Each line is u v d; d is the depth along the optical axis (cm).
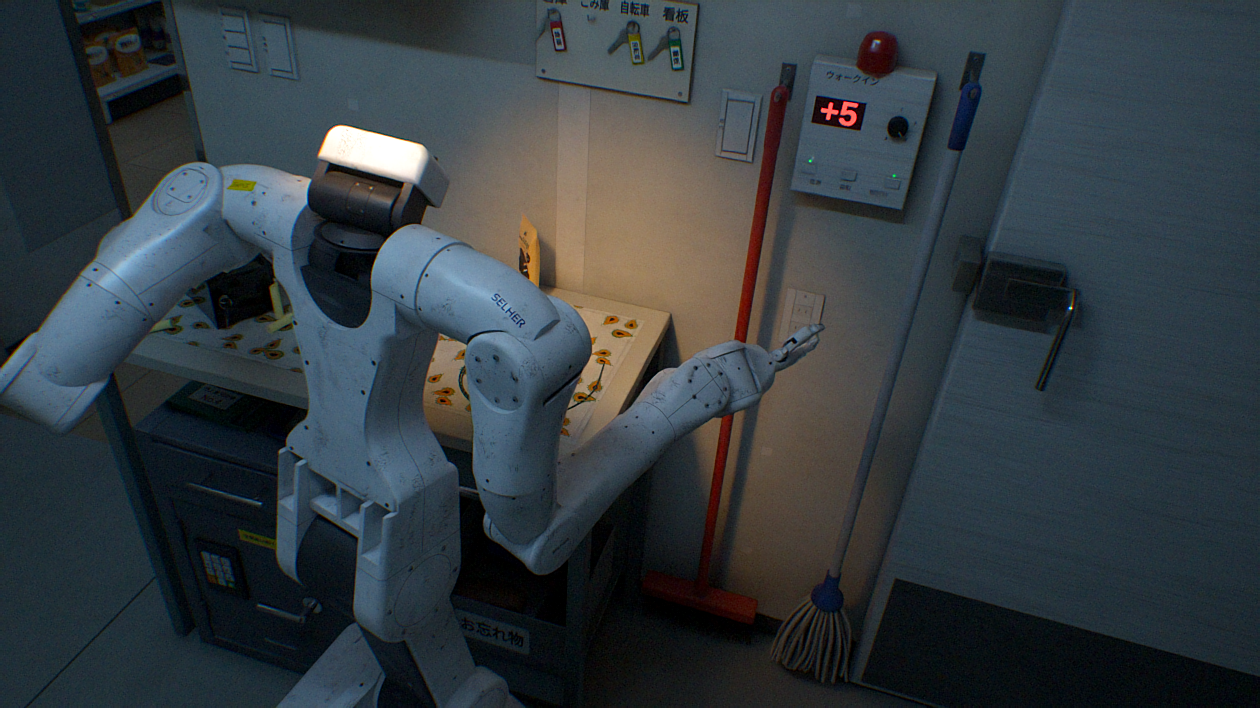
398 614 116.4
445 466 113.6
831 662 204.1
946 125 145.9
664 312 180.6
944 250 157.2
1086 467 162.3
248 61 177.7
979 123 144.3
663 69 153.5
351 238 96.9
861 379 176.0
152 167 413.8
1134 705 188.8
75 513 239.9
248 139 188.7
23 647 206.2
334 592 116.6
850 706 207.4
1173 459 156.5
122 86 452.1
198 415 177.3
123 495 246.3
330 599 118.2
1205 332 143.2
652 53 152.3
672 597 211.6
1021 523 172.9
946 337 165.9
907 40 140.9
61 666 202.8
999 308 147.8
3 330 290.4
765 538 206.0
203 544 186.5
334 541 117.0
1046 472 165.3
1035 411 159.3
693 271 174.2
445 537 119.1
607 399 156.1
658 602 219.3
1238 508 157.9
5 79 272.9
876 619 197.7
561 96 162.8
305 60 174.6
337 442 109.2
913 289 151.2
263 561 185.2
